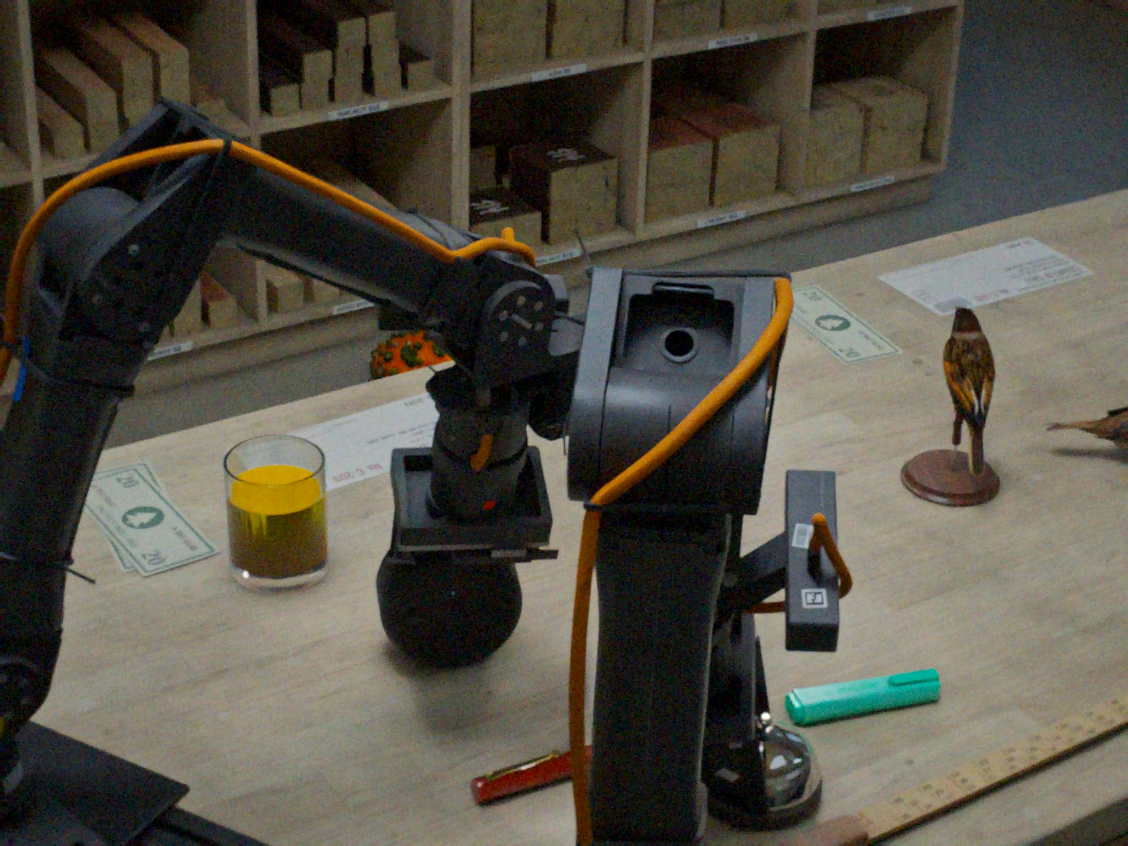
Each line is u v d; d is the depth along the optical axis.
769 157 4.284
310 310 3.820
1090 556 1.657
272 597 1.582
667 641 0.972
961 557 1.652
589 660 1.523
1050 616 1.583
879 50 4.588
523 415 1.320
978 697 1.492
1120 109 5.123
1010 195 4.621
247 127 3.579
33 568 1.189
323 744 1.429
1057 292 2.079
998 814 1.379
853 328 1.995
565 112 4.259
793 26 4.120
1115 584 1.623
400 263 1.225
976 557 1.653
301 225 1.179
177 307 1.143
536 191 4.073
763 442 0.927
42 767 1.325
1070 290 2.084
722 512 0.936
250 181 1.146
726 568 1.211
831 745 1.442
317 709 1.463
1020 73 5.322
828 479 1.265
